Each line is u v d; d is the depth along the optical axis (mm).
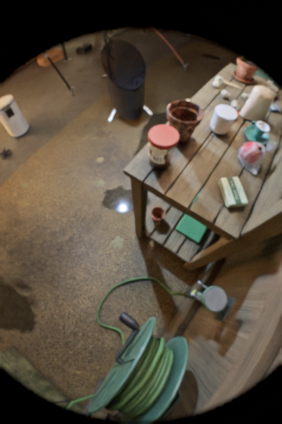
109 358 1134
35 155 1789
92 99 2117
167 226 1267
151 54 2605
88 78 2323
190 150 693
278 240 577
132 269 1356
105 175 1674
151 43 2827
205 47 2831
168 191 626
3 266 1367
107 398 334
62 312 1246
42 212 1541
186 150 693
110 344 1169
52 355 1135
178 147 699
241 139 719
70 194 1603
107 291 1300
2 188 1647
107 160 1739
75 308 1257
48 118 2006
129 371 355
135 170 659
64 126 1939
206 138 722
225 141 712
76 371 1099
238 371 316
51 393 947
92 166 1715
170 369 423
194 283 1303
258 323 367
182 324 885
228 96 800
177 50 2693
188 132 634
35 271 1354
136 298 1280
